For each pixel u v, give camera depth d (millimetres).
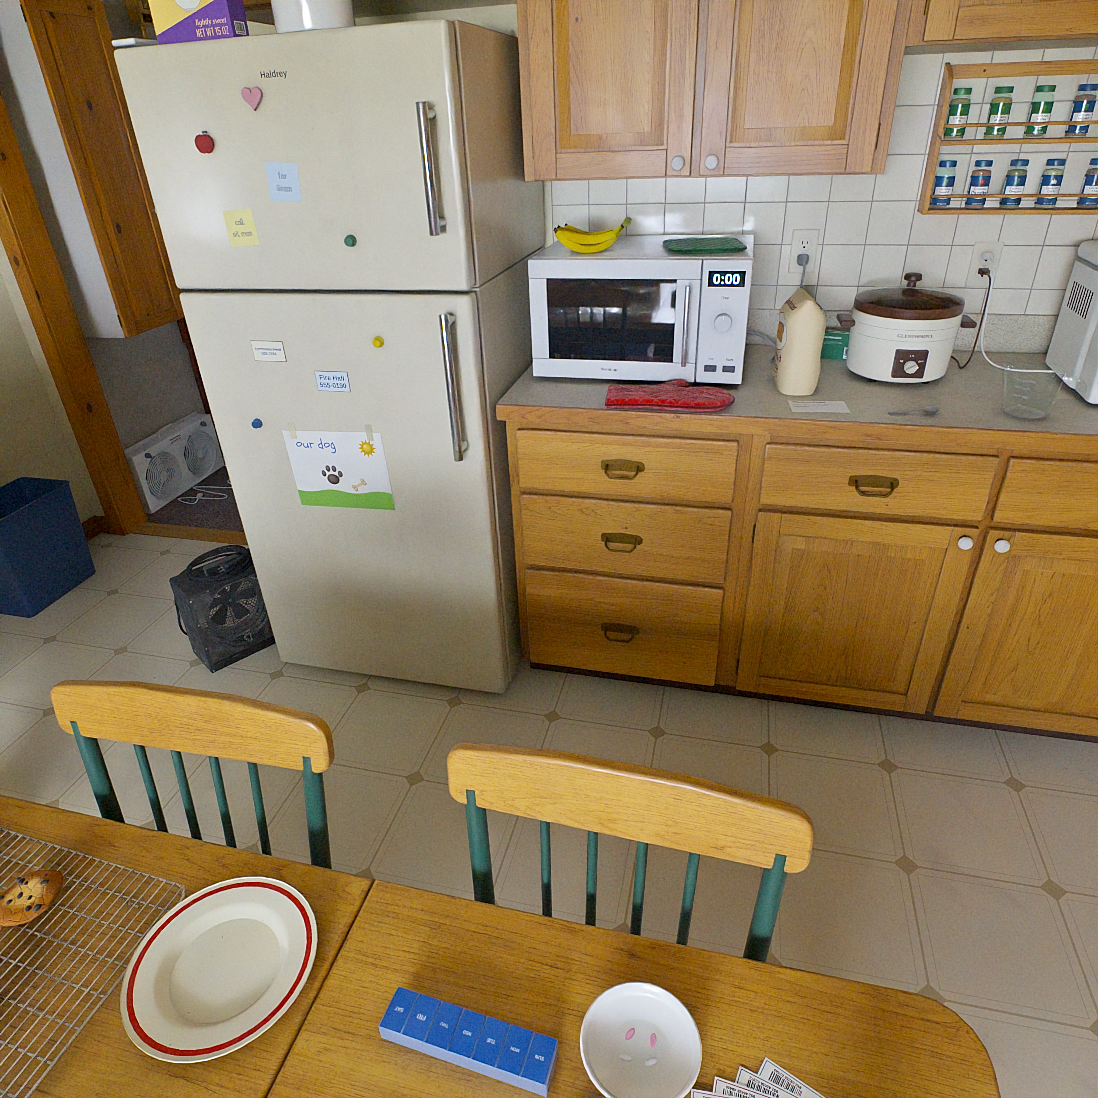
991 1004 1401
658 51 1588
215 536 3168
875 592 1796
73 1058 696
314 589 2142
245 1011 717
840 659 1917
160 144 1589
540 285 1792
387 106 1437
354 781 1956
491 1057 666
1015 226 1851
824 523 1739
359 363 1737
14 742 2128
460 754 822
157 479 3408
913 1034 687
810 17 1491
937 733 2017
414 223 1540
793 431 1626
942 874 1646
